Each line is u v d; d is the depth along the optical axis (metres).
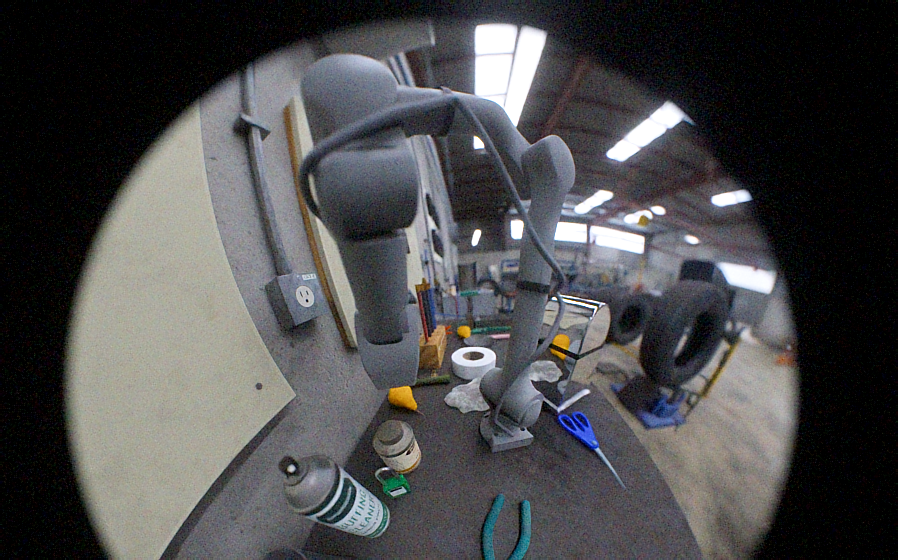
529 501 0.207
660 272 6.218
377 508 0.193
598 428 0.272
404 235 0.114
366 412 0.461
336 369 0.349
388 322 0.175
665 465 0.559
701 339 0.507
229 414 0.118
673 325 0.514
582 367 0.277
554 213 0.113
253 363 0.150
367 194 0.064
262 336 0.183
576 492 0.192
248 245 0.129
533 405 0.224
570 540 0.141
